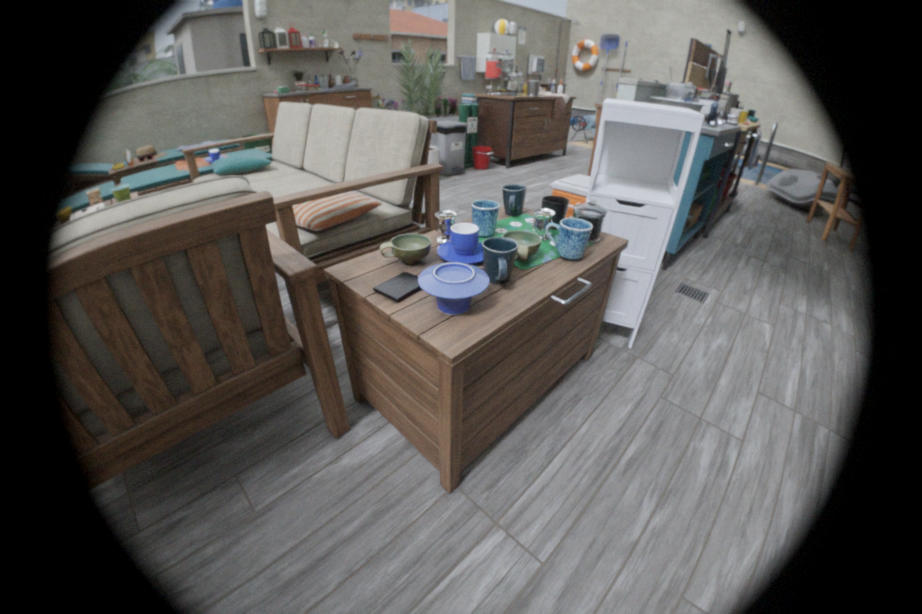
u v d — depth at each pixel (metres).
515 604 0.735
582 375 1.344
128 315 0.589
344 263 0.977
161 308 0.599
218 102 3.623
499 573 0.791
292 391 1.247
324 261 1.434
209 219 0.573
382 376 0.981
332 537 0.847
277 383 0.958
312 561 0.796
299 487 0.954
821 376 1.321
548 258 1.020
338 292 0.967
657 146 1.313
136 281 0.541
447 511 0.916
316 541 0.836
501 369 0.882
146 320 0.625
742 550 0.795
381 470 1.010
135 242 0.502
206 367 0.741
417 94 3.229
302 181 2.042
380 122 1.673
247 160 2.179
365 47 4.534
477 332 0.734
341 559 0.805
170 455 0.999
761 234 2.676
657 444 1.088
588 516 0.904
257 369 0.845
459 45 5.563
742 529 0.843
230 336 0.745
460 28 5.431
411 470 1.013
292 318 1.609
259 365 0.848
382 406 1.074
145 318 0.620
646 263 1.282
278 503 0.911
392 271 0.944
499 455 1.059
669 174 1.346
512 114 3.767
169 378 0.752
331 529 0.864
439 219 1.057
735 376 1.337
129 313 0.588
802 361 1.405
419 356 0.784
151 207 0.538
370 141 1.729
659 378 1.332
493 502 0.939
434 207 1.696
